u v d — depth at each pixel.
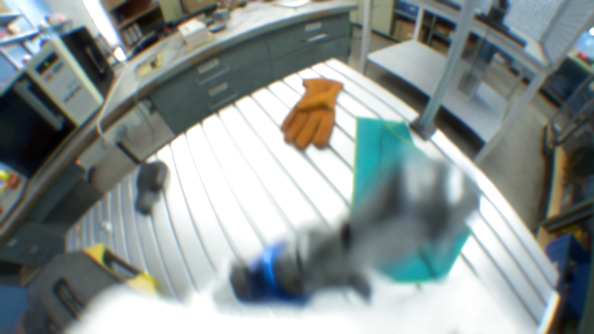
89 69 0.366
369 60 1.527
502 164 1.103
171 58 0.511
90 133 0.386
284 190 0.375
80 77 0.311
